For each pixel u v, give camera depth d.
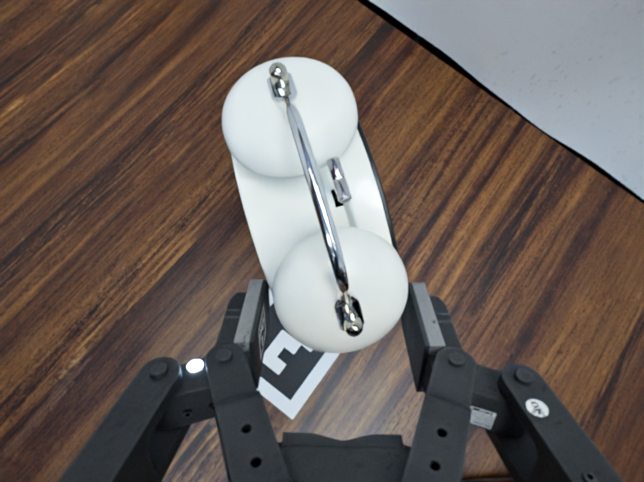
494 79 0.476
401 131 0.466
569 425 0.110
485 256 0.439
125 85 0.446
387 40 0.494
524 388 0.120
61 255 0.397
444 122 0.474
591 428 0.406
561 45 0.395
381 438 0.108
